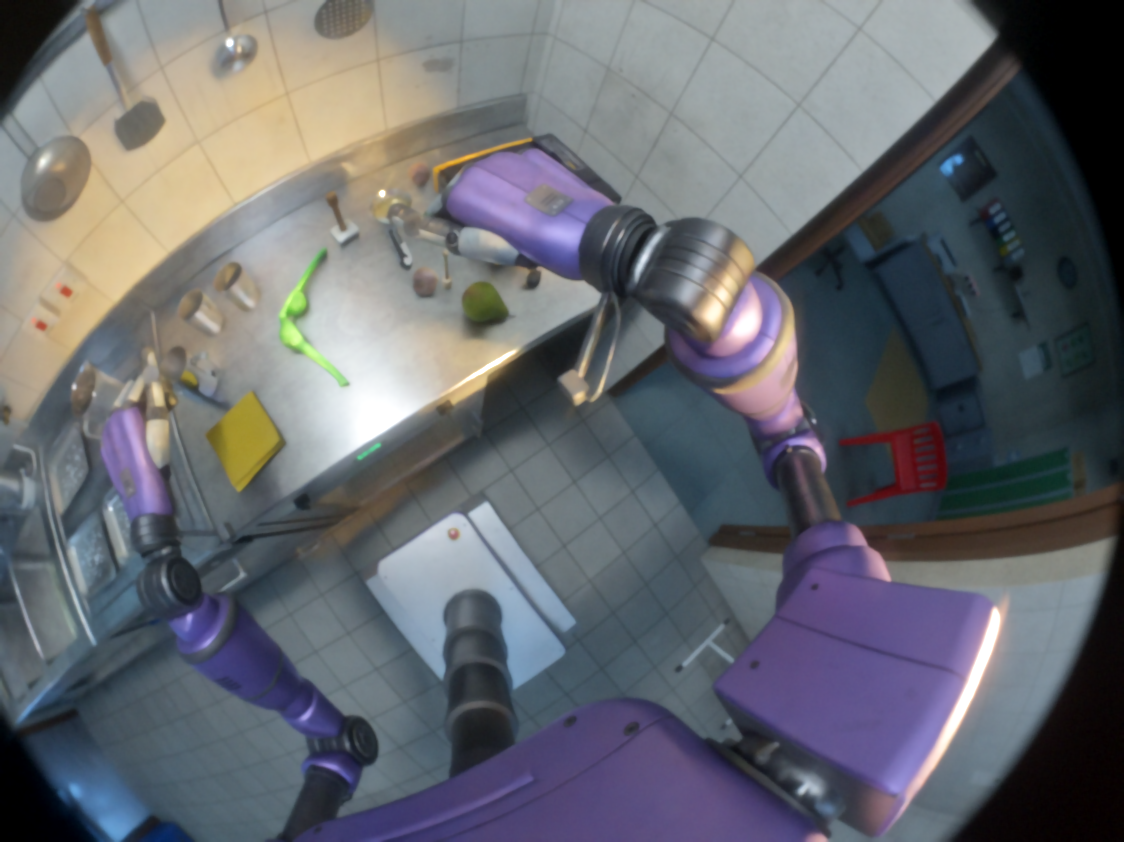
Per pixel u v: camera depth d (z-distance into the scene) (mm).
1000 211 840
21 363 256
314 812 253
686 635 1463
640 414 1690
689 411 1739
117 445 297
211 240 580
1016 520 264
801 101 331
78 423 454
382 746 1119
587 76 632
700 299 244
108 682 743
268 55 327
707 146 545
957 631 74
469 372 667
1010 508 1033
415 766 1113
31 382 309
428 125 716
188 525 506
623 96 607
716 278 241
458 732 415
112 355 527
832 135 329
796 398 458
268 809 813
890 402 2139
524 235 320
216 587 821
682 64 448
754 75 362
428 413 773
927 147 221
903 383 2260
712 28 343
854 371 2102
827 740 92
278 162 562
